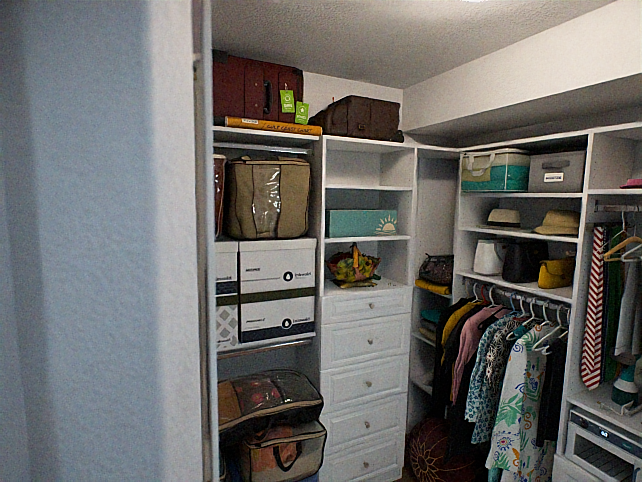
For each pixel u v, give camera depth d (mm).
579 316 1650
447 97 2066
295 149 1874
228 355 1842
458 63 1940
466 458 2057
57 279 736
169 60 670
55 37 672
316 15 1457
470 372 1992
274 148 1825
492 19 1461
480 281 2383
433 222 2648
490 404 1989
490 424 1933
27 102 708
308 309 1939
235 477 1767
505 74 1726
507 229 2065
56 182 709
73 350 745
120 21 628
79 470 780
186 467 781
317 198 1907
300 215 1828
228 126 1678
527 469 1944
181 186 721
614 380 1808
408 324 2184
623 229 1514
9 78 715
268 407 1662
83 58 659
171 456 731
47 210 724
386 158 2332
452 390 2073
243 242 1741
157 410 701
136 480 736
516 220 2071
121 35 631
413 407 2772
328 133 1891
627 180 1699
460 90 1979
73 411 765
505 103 1732
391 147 2089
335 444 2053
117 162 662
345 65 2002
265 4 1380
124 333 702
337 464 2070
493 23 1494
